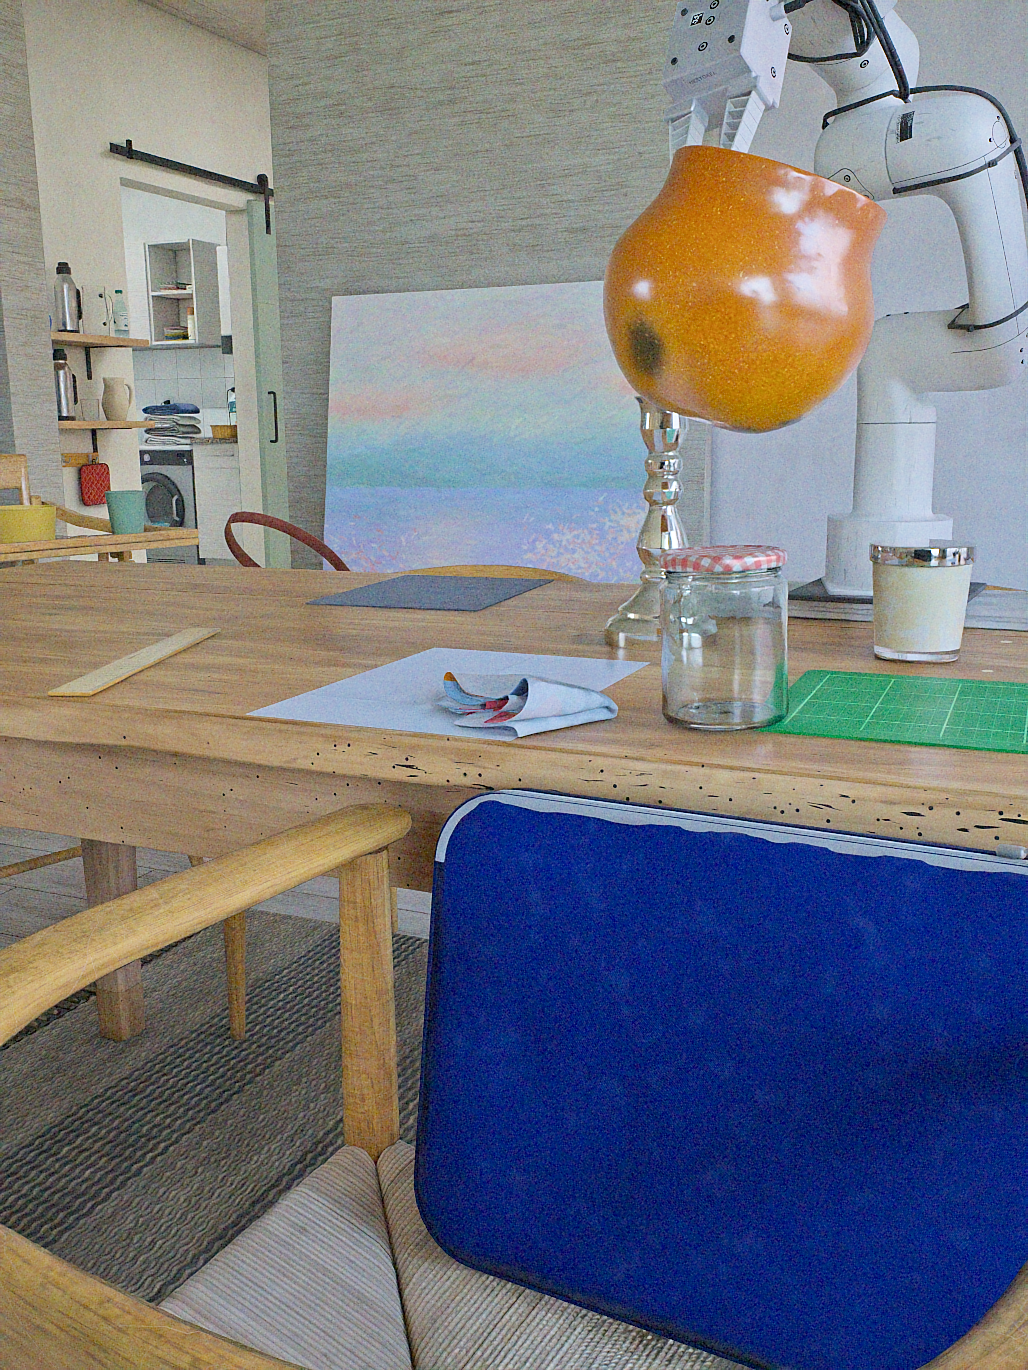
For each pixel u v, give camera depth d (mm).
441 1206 795
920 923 651
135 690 998
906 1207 654
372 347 3489
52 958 644
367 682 1018
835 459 3154
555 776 792
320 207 3529
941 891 647
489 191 3319
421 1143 804
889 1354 662
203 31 6288
